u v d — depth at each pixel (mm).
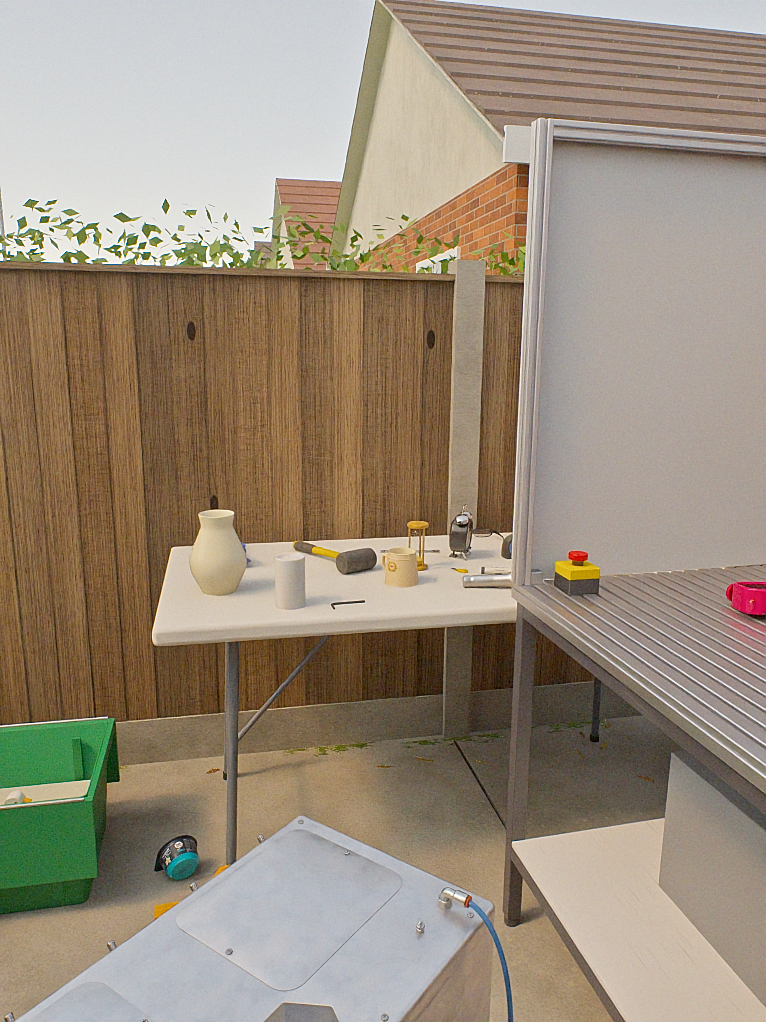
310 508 2435
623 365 1615
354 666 2580
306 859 753
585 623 1429
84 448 2257
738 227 1613
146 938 652
